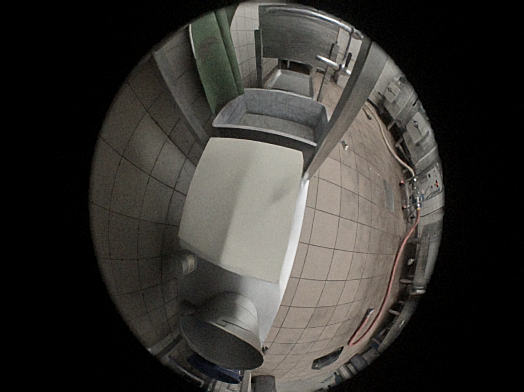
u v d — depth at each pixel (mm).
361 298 478
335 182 700
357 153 766
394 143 910
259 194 345
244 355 153
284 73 765
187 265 320
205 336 184
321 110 522
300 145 455
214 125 441
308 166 381
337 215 650
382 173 729
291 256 402
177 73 132
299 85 704
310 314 501
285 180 354
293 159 371
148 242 238
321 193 683
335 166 728
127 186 129
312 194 682
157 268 272
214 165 371
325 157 299
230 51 189
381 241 581
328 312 490
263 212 334
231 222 328
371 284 497
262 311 348
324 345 373
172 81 111
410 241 422
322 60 248
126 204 130
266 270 297
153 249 264
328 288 543
